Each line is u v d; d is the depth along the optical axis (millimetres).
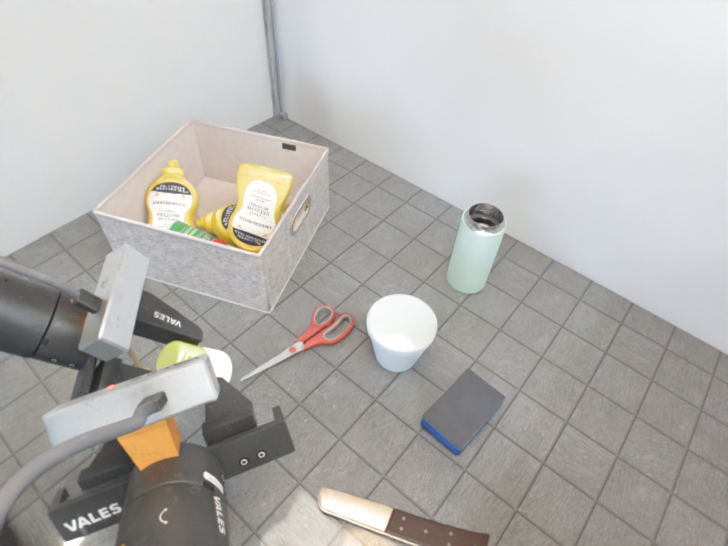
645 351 792
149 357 747
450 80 857
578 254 886
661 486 639
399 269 897
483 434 683
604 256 850
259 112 1207
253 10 1033
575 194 820
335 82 1056
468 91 846
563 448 673
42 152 837
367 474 639
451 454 662
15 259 876
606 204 791
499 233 753
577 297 868
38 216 892
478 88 829
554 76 728
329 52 1016
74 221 952
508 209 937
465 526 598
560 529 599
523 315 834
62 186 900
